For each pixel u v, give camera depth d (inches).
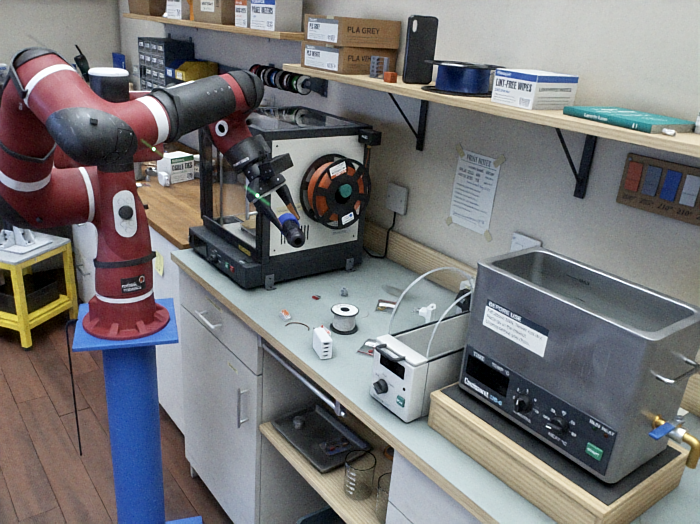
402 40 72.15
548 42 57.10
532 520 39.18
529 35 58.57
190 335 78.97
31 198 51.79
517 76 51.78
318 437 66.43
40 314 121.81
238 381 69.43
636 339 34.30
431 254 73.51
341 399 51.14
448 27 66.28
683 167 49.17
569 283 44.64
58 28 138.75
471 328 44.31
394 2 72.08
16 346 121.04
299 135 64.54
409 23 61.66
